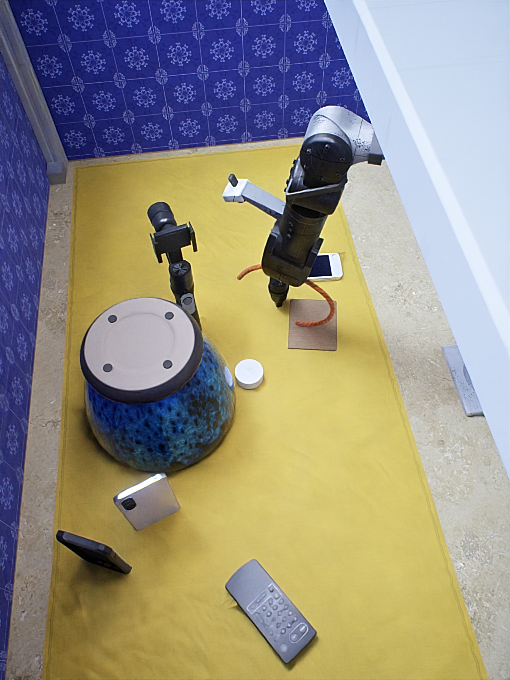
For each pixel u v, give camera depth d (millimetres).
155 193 1322
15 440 940
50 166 1326
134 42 1165
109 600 850
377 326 1110
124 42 1163
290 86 1298
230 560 878
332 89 1320
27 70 1144
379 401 1022
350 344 1088
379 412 1010
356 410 1013
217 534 900
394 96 105
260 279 1178
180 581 863
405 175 105
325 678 792
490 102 101
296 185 742
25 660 810
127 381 797
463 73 106
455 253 87
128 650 814
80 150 1365
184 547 890
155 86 1253
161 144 1382
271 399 1028
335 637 819
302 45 1220
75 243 1241
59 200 1315
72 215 1287
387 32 114
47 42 1141
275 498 930
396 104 105
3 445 889
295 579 862
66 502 932
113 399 801
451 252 89
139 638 822
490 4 119
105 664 805
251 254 1215
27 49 1148
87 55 1175
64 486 946
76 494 939
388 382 1042
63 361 1079
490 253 82
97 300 1155
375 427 994
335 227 1254
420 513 913
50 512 924
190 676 795
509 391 76
